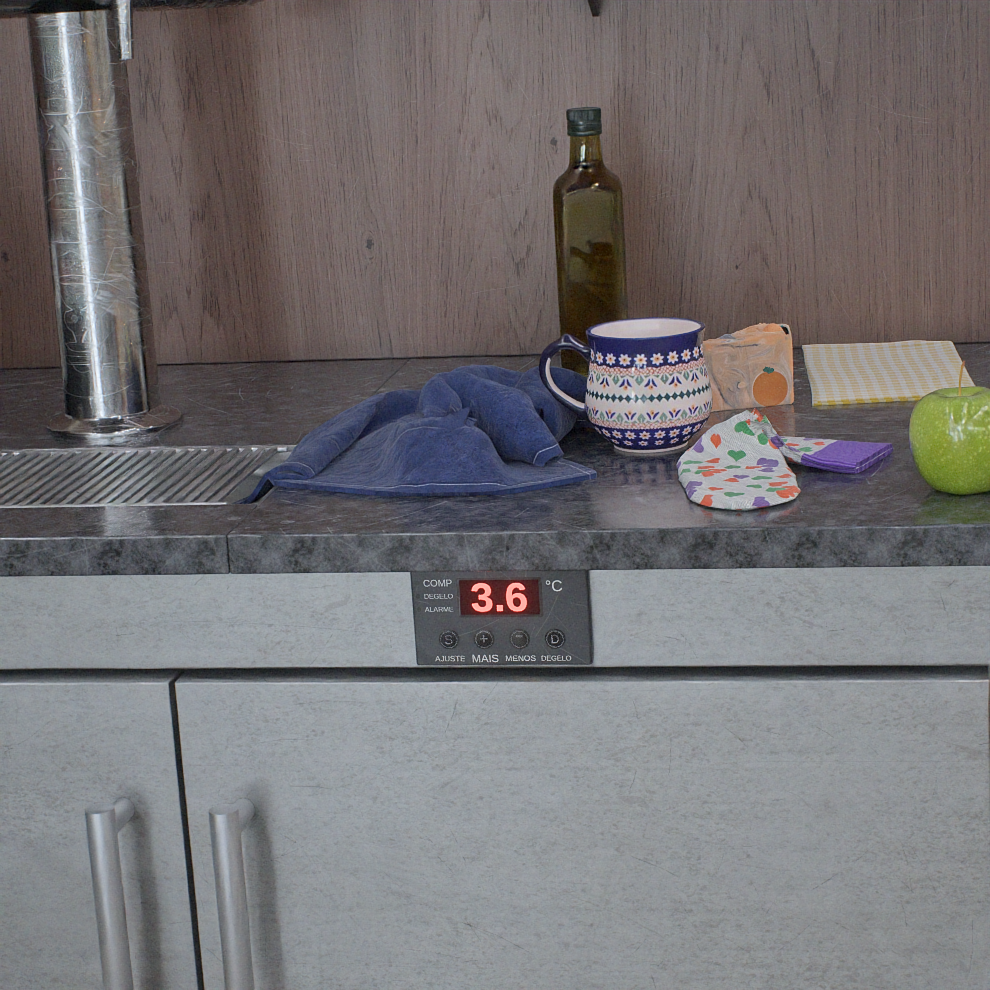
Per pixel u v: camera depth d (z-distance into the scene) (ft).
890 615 5.450
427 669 5.721
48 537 5.606
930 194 7.194
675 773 5.583
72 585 5.767
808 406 6.530
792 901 5.615
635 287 7.414
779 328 6.531
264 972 5.892
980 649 5.435
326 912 5.823
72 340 6.664
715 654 5.543
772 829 5.579
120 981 5.744
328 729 5.701
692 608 5.524
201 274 7.635
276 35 7.401
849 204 7.241
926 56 7.095
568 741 5.608
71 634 5.800
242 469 6.212
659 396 5.991
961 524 5.241
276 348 7.655
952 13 7.052
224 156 7.525
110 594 5.757
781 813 5.565
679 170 7.300
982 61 7.072
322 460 6.039
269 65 7.429
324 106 7.432
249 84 7.454
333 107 7.428
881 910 5.584
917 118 7.144
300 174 7.499
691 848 5.624
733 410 6.536
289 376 7.409
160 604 5.742
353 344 7.610
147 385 6.739
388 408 6.429
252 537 5.519
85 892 5.919
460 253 7.478
